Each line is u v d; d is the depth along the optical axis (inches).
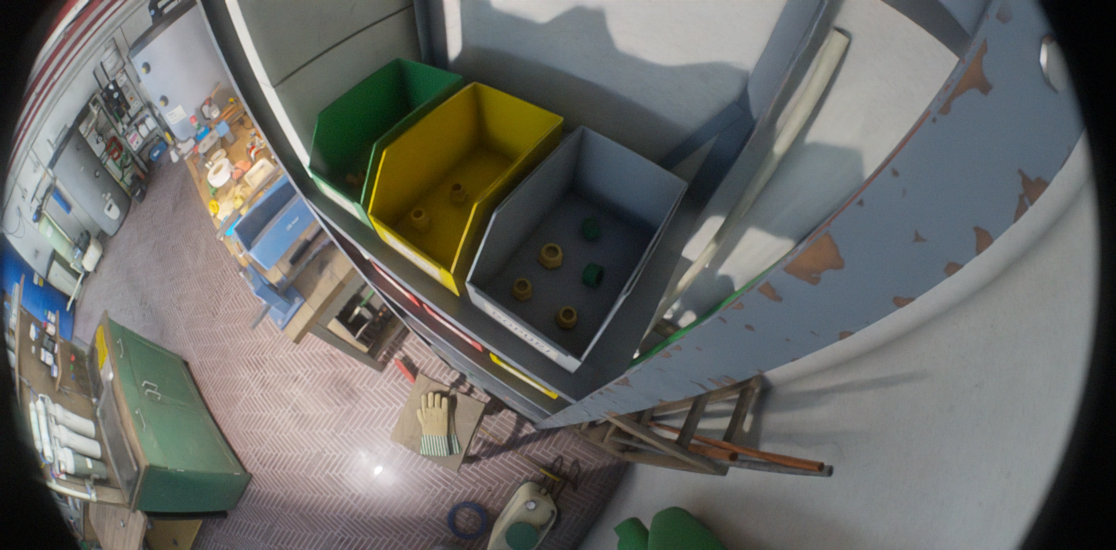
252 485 46.37
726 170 17.22
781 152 13.72
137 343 35.48
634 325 16.39
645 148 20.61
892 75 8.08
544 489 55.16
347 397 62.23
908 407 12.24
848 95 10.42
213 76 52.08
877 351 18.32
